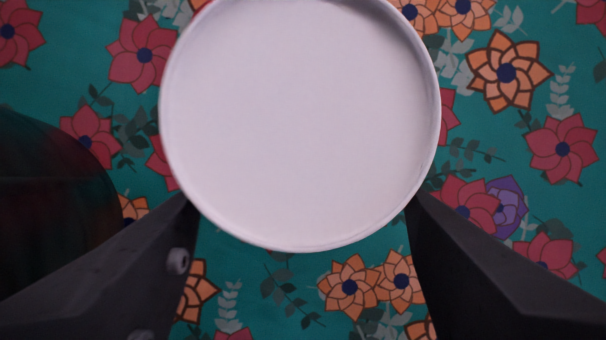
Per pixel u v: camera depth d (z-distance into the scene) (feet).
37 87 1.326
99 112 1.331
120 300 0.274
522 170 1.352
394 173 0.333
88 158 1.256
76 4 1.314
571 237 1.365
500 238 1.363
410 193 0.314
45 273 0.788
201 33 0.332
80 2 1.314
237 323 1.370
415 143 0.334
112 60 1.323
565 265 1.369
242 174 0.332
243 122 0.332
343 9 0.333
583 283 1.373
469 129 1.344
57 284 0.261
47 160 0.963
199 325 1.369
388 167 0.333
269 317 1.370
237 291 1.364
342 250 1.360
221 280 1.362
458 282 0.309
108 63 1.324
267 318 1.370
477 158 1.349
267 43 0.332
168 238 0.337
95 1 1.314
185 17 1.319
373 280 1.366
